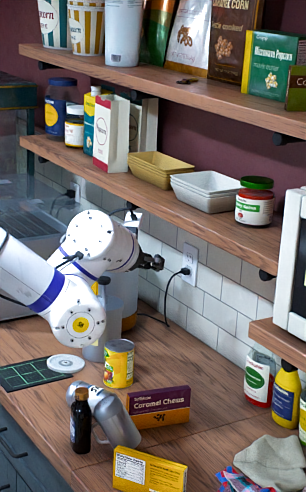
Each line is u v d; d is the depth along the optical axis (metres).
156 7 2.257
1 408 2.193
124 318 2.394
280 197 2.036
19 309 2.461
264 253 1.748
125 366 2.100
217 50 1.993
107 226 1.606
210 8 2.082
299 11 1.902
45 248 2.444
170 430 1.945
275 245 1.800
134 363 2.252
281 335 1.487
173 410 1.955
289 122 1.613
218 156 2.229
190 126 2.323
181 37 2.159
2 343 2.333
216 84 2.007
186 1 2.155
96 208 2.847
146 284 2.624
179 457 1.844
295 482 1.745
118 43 2.215
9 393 2.074
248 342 2.206
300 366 1.432
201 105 1.851
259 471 1.790
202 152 2.290
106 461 1.817
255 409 2.054
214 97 1.820
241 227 1.911
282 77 1.782
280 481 1.738
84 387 1.831
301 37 1.734
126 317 2.400
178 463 1.823
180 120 2.361
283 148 2.004
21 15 3.181
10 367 2.195
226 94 1.867
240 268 2.193
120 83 2.140
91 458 1.825
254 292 2.155
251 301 2.171
